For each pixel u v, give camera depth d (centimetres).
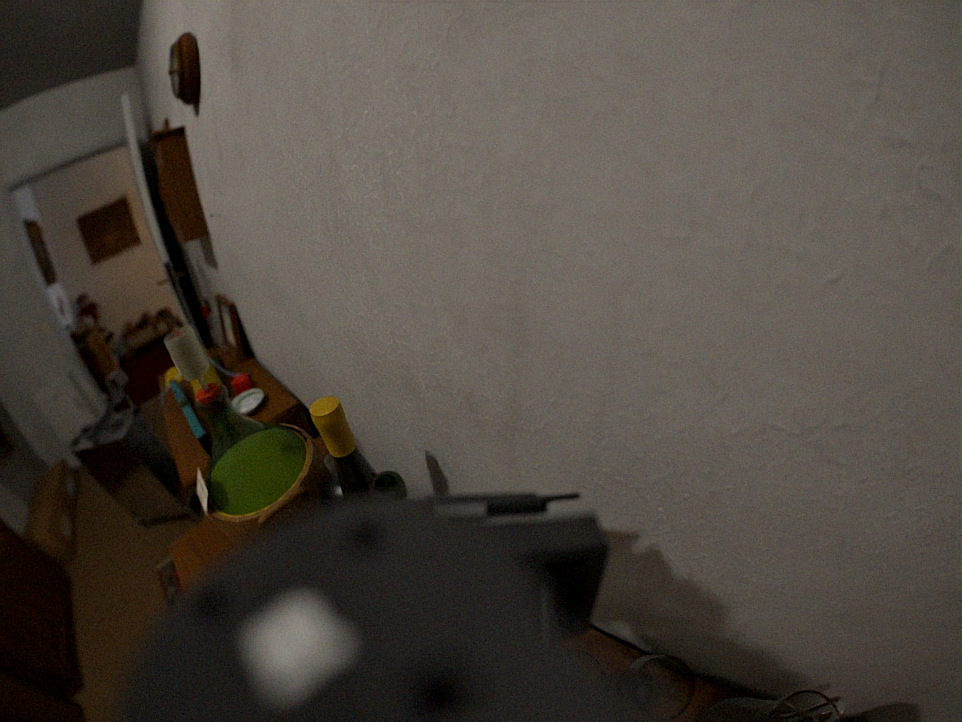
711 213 11.9
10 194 61.7
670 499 21.0
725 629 23.2
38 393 106.7
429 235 23.1
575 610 13.7
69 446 133.1
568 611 14.6
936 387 7.0
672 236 13.5
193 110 44.7
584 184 14.9
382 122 20.0
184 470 52.6
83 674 43.6
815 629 15.9
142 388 228.9
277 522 39.6
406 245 25.1
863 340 9.3
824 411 11.8
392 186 22.8
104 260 239.2
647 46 9.4
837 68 5.2
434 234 22.8
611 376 19.6
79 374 135.5
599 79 11.5
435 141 18.5
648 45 9.3
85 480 132.1
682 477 19.5
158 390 223.9
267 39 21.8
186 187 60.8
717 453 17.1
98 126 96.2
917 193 5.2
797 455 13.6
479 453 33.6
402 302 29.1
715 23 7.2
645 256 14.9
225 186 47.3
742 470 16.3
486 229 19.9
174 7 31.7
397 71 17.0
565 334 20.3
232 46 25.9
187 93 37.1
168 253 173.4
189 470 52.7
